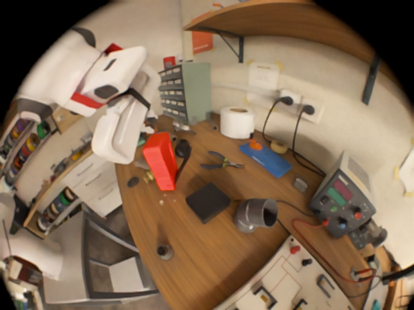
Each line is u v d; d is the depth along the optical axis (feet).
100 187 3.250
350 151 0.776
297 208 0.932
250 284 0.608
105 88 0.202
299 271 0.613
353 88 0.322
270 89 1.150
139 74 0.387
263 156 1.246
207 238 0.837
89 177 2.749
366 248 0.567
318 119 0.858
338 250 0.678
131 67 0.194
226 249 0.790
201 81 1.412
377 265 0.349
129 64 0.181
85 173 2.571
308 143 1.236
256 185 1.096
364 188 0.445
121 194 1.081
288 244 0.728
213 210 0.865
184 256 0.767
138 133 0.598
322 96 0.704
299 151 1.419
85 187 2.795
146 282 2.514
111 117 0.378
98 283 2.646
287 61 0.685
